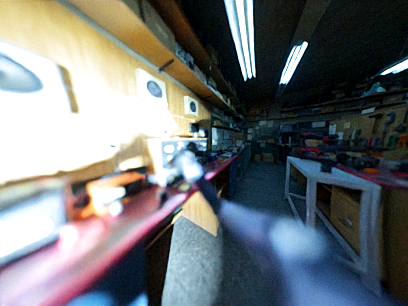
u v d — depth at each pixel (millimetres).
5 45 473
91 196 522
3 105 496
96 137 689
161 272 895
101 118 705
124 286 381
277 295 164
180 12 861
